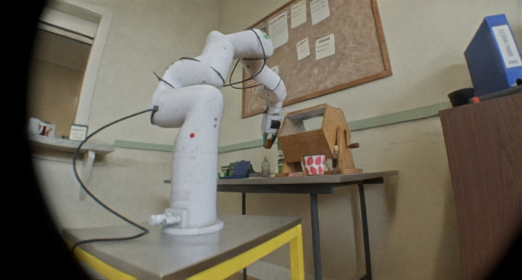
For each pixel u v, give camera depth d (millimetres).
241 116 1965
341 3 1529
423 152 1052
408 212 1036
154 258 266
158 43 2015
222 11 2649
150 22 1991
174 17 2196
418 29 1178
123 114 1670
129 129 1682
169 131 1928
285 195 1522
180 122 506
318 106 1019
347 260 1166
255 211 1668
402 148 1118
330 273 1207
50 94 3936
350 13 1466
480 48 801
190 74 563
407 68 1180
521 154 491
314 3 1691
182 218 409
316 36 1613
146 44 1925
